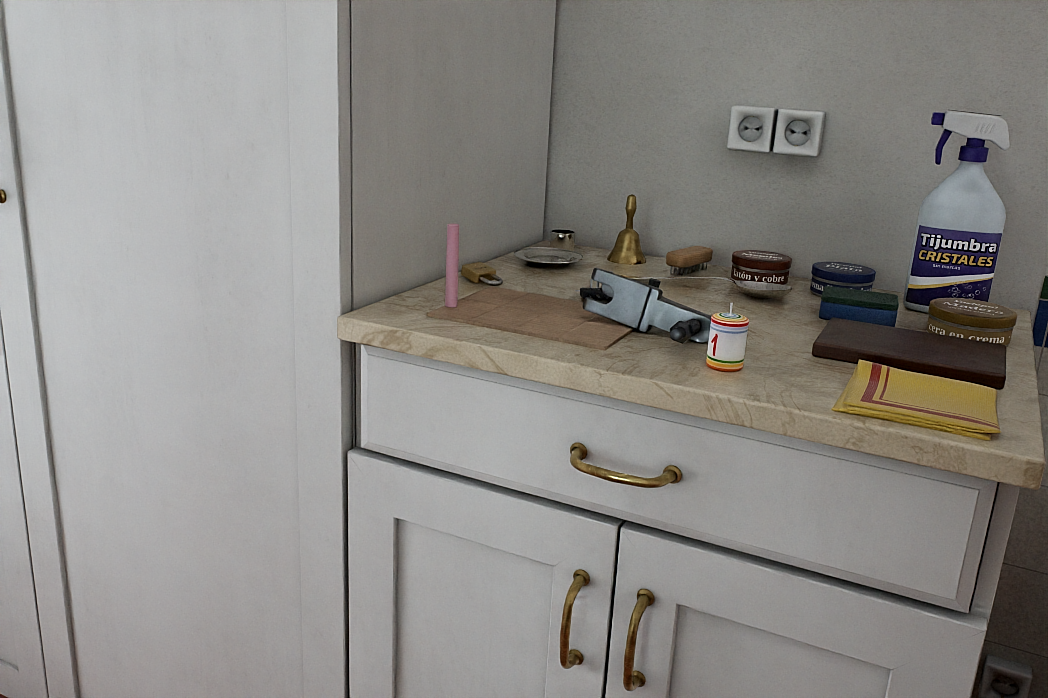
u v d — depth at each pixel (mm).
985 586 907
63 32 1261
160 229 1272
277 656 1385
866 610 945
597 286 1309
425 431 1144
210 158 1199
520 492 1125
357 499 1224
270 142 1148
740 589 1004
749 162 1472
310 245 1150
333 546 1263
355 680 1313
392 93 1167
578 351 1052
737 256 1398
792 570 983
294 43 1085
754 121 1433
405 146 1214
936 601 915
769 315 1237
